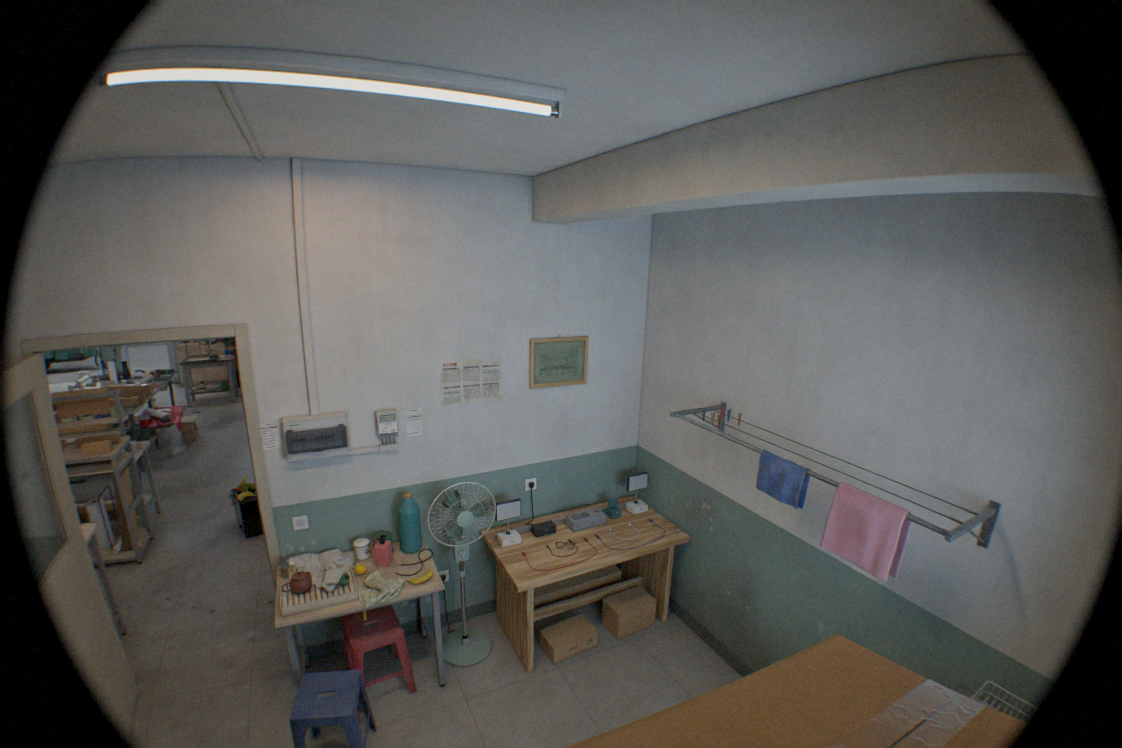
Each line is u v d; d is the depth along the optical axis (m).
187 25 0.844
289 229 2.392
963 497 1.779
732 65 1.140
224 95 1.286
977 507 1.731
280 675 2.787
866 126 1.148
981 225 1.634
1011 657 1.593
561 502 3.568
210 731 2.320
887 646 2.086
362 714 2.582
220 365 7.969
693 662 3.068
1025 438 1.567
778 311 2.521
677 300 3.220
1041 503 1.521
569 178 2.526
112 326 2.105
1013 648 1.589
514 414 3.227
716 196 1.644
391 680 2.841
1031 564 1.549
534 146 2.130
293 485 2.684
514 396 3.197
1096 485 1.343
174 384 9.204
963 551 1.783
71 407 3.673
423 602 3.145
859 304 2.120
